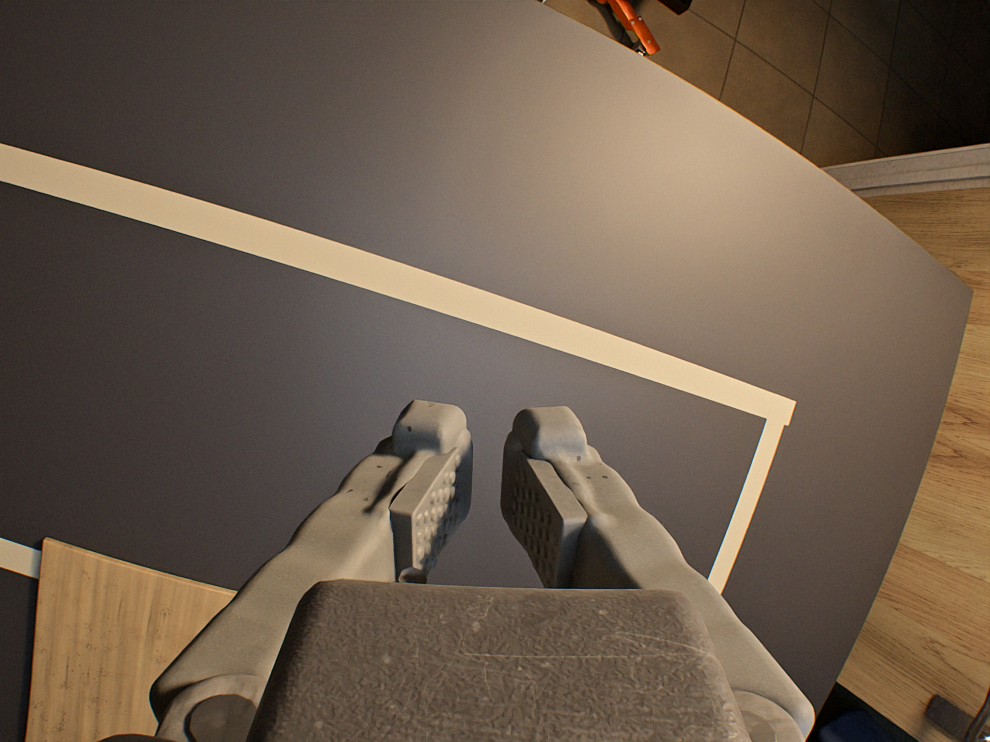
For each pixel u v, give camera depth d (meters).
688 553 0.632
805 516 0.683
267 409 0.480
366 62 0.460
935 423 0.748
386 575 0.113
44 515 0.431
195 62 0.419
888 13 1.650
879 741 0.831
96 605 0.445
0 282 0.396
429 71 0.477
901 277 0.681
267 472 0.487
